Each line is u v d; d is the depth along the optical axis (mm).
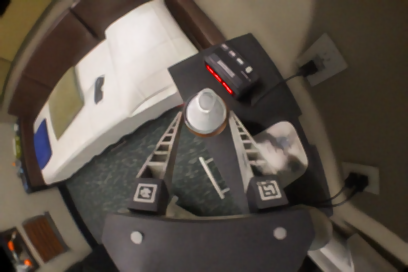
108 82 720
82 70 732
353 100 173
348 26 107
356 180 203
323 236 201
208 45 611
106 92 717
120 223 51
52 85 716
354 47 120
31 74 445
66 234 777
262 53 365
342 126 226
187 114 152
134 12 607
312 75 246
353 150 210
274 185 79
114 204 1145
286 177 292
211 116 151
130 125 893
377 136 137
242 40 368
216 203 1131
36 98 636
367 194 177
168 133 130
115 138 943
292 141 295
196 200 1135
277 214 57
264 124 356
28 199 503
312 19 163
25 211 388
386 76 85
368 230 158
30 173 568
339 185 287
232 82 306
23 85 421
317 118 303
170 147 110
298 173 292
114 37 605
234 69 307
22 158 538
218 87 363
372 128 145
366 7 54
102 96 712
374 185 151
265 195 74
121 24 601
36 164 684
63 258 513
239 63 305
